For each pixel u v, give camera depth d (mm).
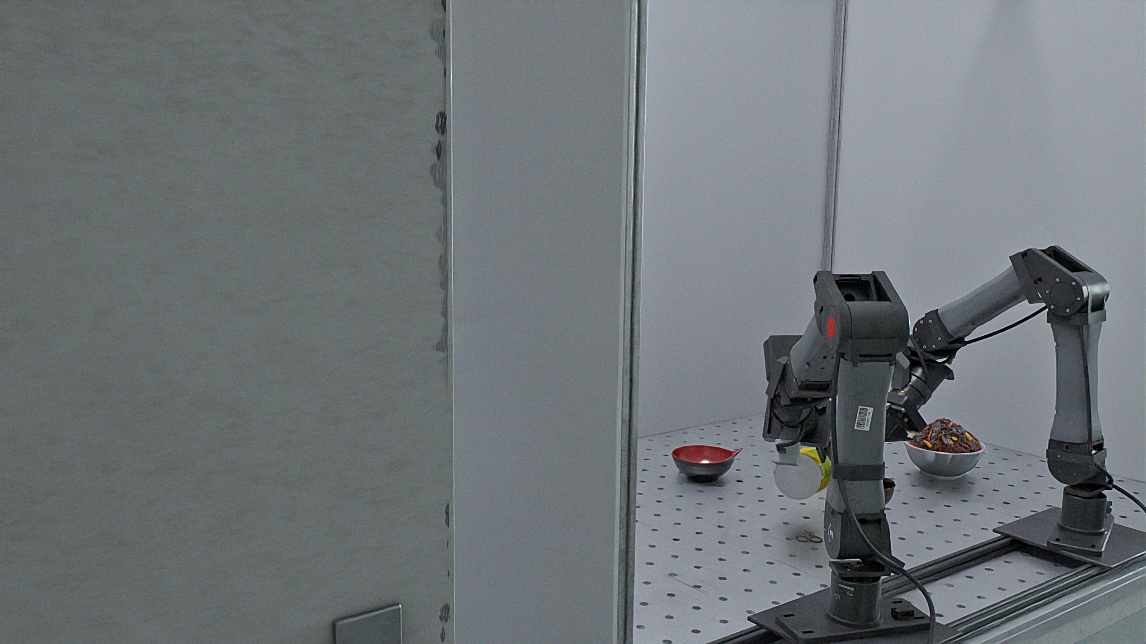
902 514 1834
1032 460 2162
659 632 1379
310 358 577
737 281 2403
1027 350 2190
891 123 2402
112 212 506
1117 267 2030
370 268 591
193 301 535
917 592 1514
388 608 624
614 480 952
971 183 2257
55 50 482
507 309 1067
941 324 1805
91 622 527
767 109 2384
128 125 505
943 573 1567
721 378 2416
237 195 541
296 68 550
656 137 2201
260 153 545
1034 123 2135
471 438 1145
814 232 2536
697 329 2349
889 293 1312
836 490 1325
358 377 596
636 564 1601
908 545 1691
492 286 1085
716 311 2376
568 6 944
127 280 515
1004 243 2209
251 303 553
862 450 1305
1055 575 1581
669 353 2308
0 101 472
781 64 2390
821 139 2505
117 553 530
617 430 944
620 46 893
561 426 1010
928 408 2391
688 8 2204
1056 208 2115
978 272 2263
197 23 517
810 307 2566
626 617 986
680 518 1800
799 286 2531
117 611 534
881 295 1361
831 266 2563
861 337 1274
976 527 1776
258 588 578
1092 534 1642
